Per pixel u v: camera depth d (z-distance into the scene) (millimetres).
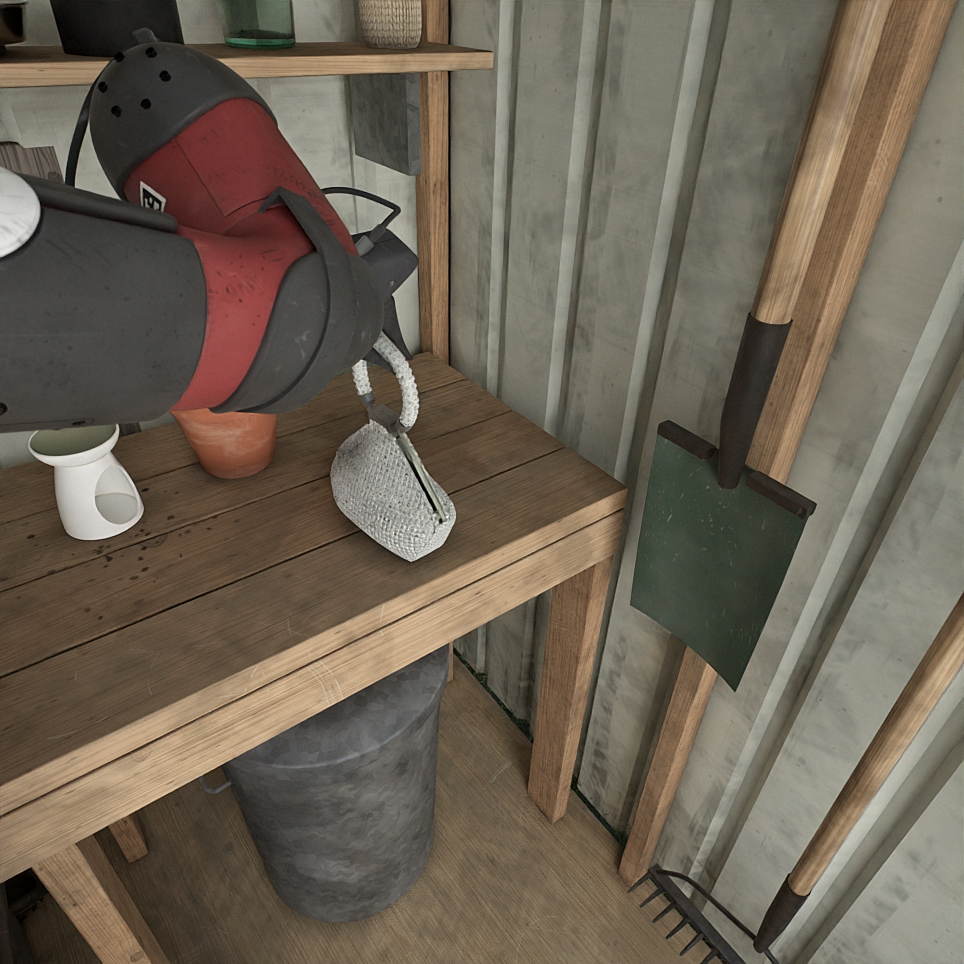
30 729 609
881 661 767
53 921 1245
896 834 839
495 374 1221
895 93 536
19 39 636
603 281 919
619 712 1237
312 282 291
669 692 1121
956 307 604
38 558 785
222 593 750
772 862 1031
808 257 574
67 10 643
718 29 695
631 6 750
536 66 890
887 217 613
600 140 845
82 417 240
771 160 681
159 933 1235
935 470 651
